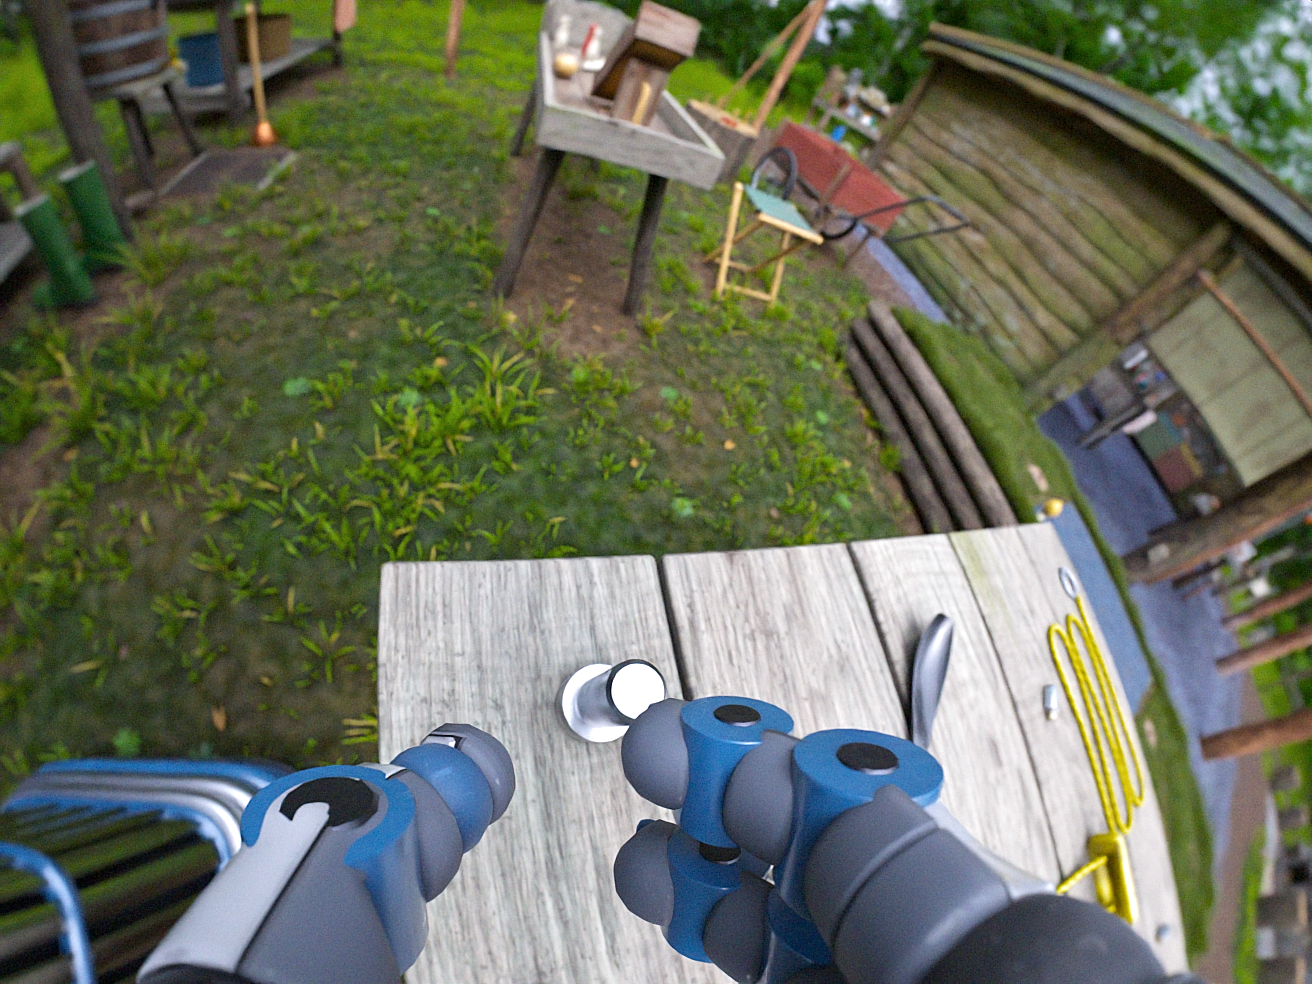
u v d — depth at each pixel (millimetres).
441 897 116
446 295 1276
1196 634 2877
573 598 195
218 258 1018
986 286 2938
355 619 750
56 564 504
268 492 790
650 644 196
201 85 1159
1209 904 633
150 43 665
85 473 604
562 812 147
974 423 1402
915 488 1558
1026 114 2290
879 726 216
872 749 57
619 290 1609
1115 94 2051
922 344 1539
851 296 2525
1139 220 1769
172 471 695
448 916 113
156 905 224
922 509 1531
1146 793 275
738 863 68
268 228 1148
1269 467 1224
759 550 250
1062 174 2174
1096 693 315
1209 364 1503
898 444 1641
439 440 957
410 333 1148
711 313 1756
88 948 123
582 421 1207
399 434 948
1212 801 1599
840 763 55
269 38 1386
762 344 1774
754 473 1351
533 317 1359
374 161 1575
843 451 1596
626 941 126
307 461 860
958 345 1832
